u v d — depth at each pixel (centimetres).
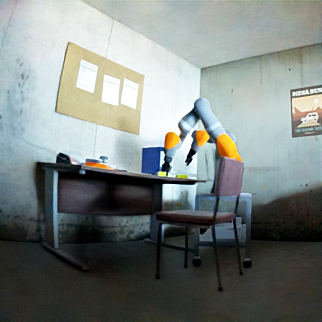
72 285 122.5
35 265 135.5
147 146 336.7
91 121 269.5
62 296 103.2
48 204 191.7
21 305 76.0
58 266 148.7
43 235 200.1
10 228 172.8
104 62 291.9
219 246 211.2
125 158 304.9
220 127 247.9
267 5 290.0
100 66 286.8
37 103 220.8
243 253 261.1
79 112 258.1
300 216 320.4
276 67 386.0
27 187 198.4
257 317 109.5
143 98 341.5
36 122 217.7
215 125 246.0
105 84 290.4
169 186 358.3
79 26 268.8
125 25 326.9
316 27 325.4
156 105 359.5
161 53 378.7
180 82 406.4
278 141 359.8
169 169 247.3
